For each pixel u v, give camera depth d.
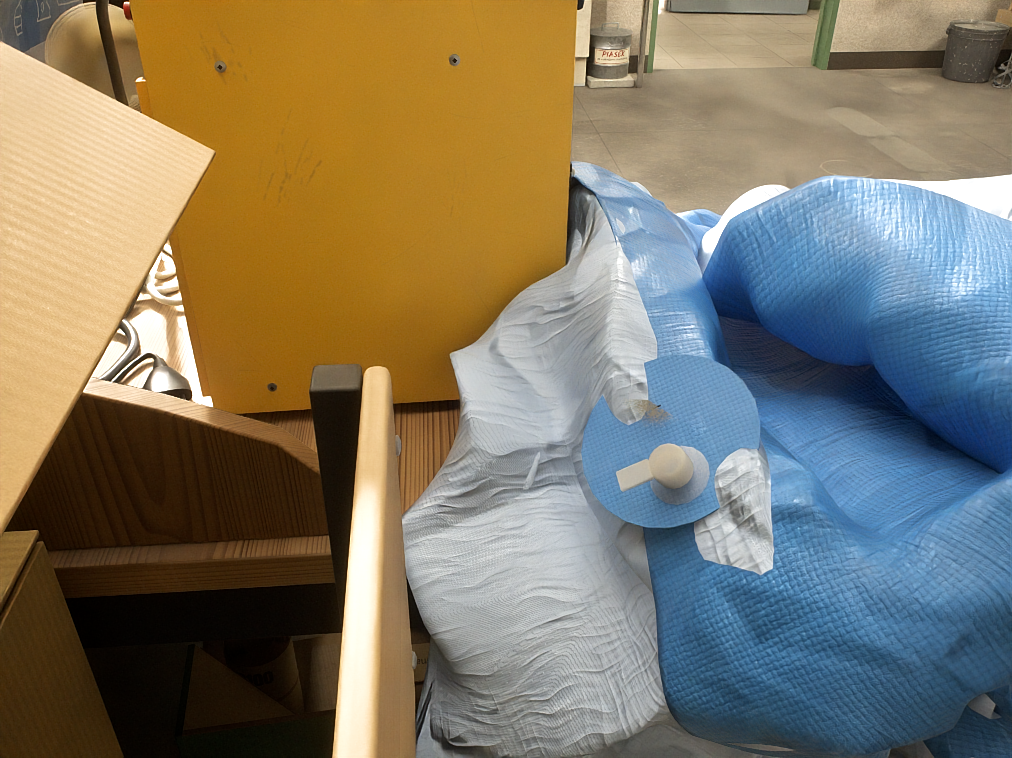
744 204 0.782
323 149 0.563
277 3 0.515
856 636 0.410
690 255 0.634
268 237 0.591
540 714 0.519
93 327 0.255
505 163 0.582
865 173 3.326
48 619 0.501
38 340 0.238
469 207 0.596
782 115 3.959
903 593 0.406
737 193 3.149
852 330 0.516
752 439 0.469
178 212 0.334
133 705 1.122
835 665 0.415
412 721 0.466
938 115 3.965
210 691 0.783
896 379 0.499
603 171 0.680
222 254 0.593
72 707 0.527
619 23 4.448
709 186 3.207
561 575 0.533
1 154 0.299
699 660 0.463
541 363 0.584
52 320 0.248
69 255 0.275
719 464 0.472
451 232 0.604
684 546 0.474
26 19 1.128
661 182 3.241
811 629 0.421
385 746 0.267
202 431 0.517
